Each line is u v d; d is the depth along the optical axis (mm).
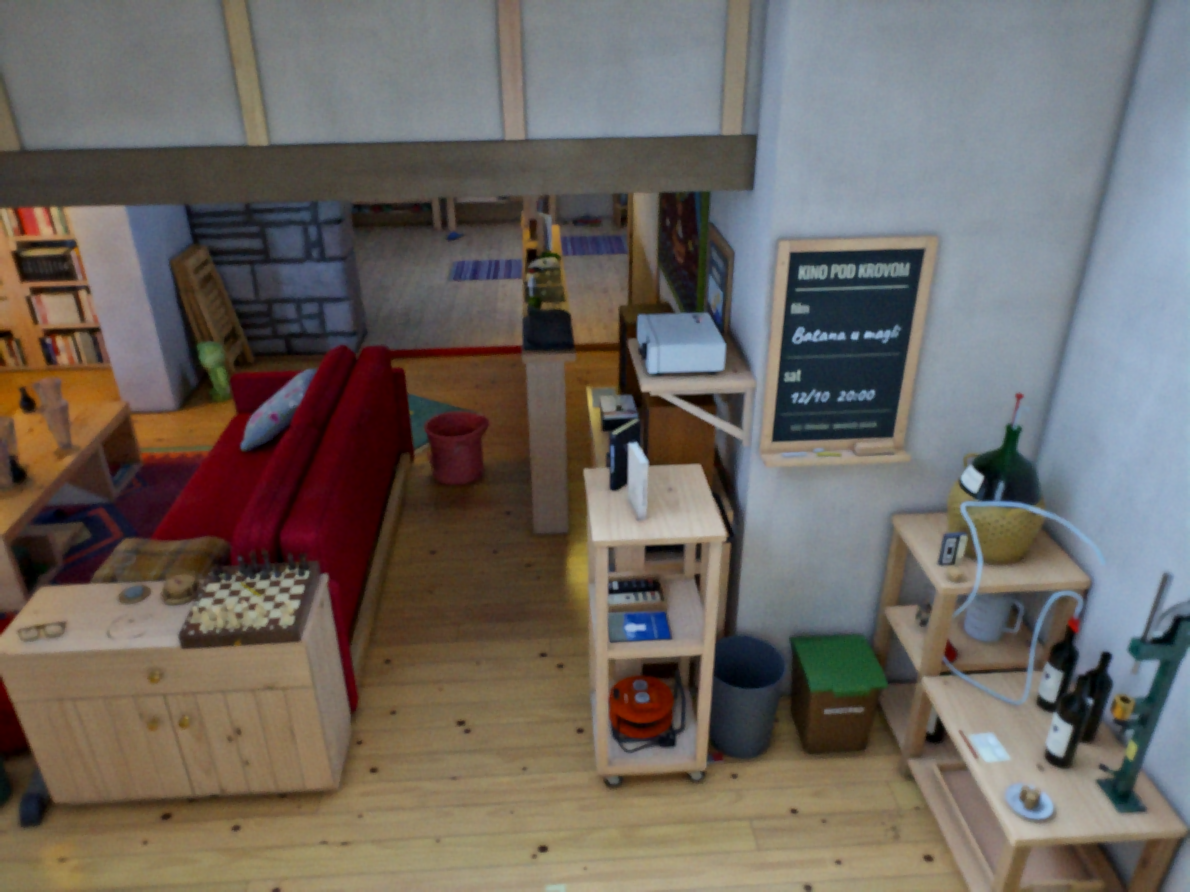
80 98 2498
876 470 2929
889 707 3180
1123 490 2510
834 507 2987
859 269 2593
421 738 3198
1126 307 2467
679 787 2989
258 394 4679
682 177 2683
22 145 2546
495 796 2966
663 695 3078
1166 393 2322
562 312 4265
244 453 4262
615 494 2708
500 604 3880
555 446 4145
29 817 2877
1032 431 2894
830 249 2550
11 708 3037
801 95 2372
